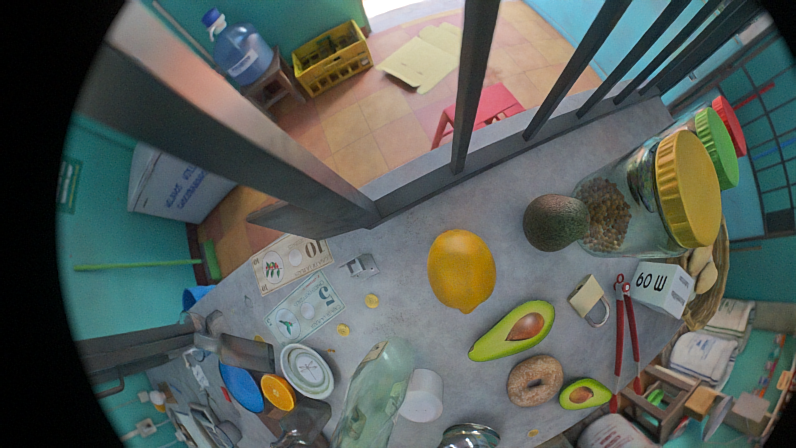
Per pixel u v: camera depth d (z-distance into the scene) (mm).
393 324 319
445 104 1326
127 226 445
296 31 982
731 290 831
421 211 335
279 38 945
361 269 290
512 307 322
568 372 309
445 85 1341
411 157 1293
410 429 300
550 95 214
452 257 262
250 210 1266
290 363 299
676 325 311
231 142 64
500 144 319
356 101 1332
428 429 300
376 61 1366
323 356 313
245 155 76
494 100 853
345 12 1056
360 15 1145
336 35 1185
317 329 317
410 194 312
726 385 410
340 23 1129
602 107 328
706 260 249
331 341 316
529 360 300
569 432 1029
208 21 358
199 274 1141
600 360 310
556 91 201
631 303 296
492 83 1344
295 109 1335
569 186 339
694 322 233
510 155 320
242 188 1281
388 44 1384
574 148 345
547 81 1353
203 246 1125
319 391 292
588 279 310
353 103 1331
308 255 327
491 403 306
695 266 257
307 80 1163
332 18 1050
